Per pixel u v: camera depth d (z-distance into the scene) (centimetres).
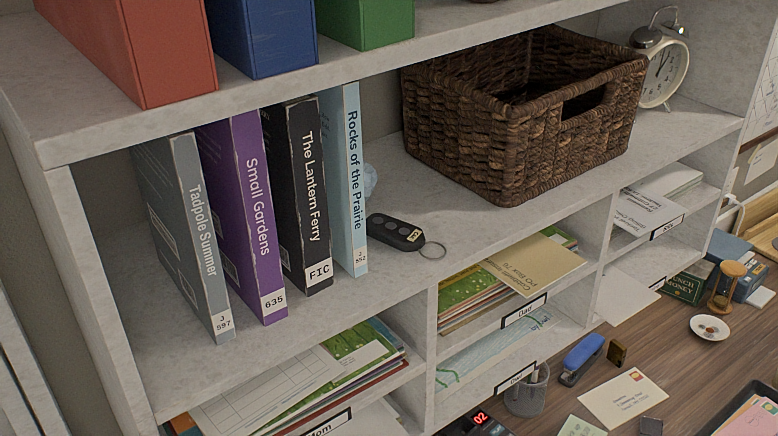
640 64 74.7
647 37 83.7
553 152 72.4
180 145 45.3
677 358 141.8
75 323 72.7
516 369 84.1
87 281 41.4
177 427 59.5
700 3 90.2
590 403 131.6
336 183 59.0
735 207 177.0
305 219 56.3
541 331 89.5
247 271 55.9
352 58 46.1
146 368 53.8
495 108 66.3
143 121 38.9
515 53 88.4
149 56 37.6
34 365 65.2
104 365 56.3
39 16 54.9
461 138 73.1
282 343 56.0
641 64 74.8
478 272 76.7
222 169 51.6
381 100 84.9
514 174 70.1
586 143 75.9
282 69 43.3
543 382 124.2
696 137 86.3
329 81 45.7
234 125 46.7
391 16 46.8
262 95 43.0
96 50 43.0
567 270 76.3
